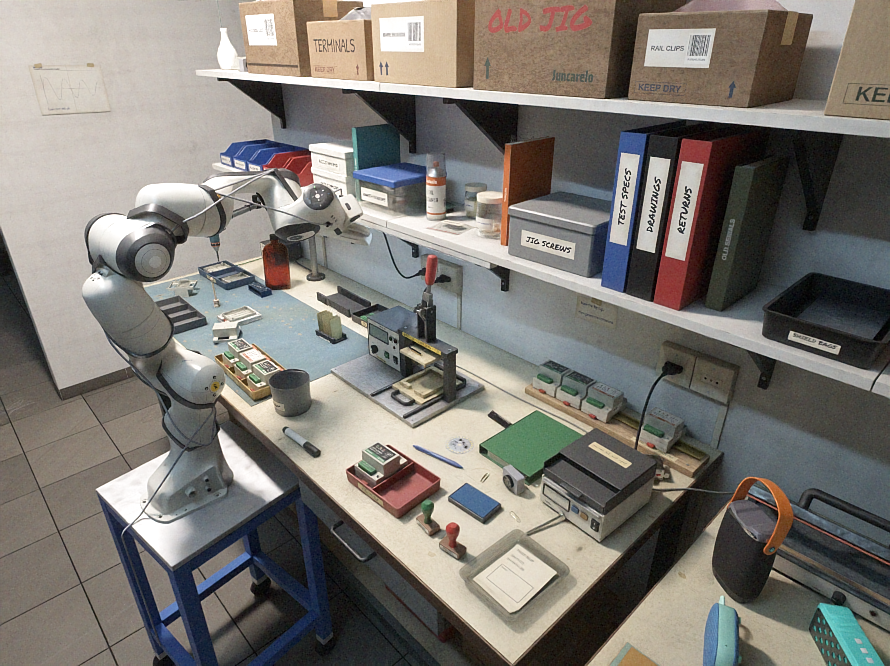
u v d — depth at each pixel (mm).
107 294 1113
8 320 4046
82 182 2865
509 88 1132
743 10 819
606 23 949
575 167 1384
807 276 1033
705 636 917
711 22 853
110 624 1927
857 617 987
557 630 950
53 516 2368
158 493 1368
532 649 901
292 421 1437
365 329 1896
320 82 1566
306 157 1990
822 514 1205
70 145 2780
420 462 1296
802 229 1050
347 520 1166
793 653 930
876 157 953
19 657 1823
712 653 855
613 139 1289
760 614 994
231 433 1676
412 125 1734
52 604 1996
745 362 1226
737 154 971
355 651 1841
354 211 1512
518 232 1252
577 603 974
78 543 2240
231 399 1526
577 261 1168
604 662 918
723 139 914
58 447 2772
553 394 1493
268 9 1668
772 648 938
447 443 1355
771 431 1230
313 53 1587
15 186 2686
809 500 1031
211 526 1353
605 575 1027
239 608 1981
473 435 1384
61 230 2871
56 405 3095
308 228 1404
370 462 1228
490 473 1262
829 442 1150
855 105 744
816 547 1065
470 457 1311
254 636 1888
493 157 1563
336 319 1793
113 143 2902
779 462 1239
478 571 1028
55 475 2593
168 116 3034
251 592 2039
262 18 1705
